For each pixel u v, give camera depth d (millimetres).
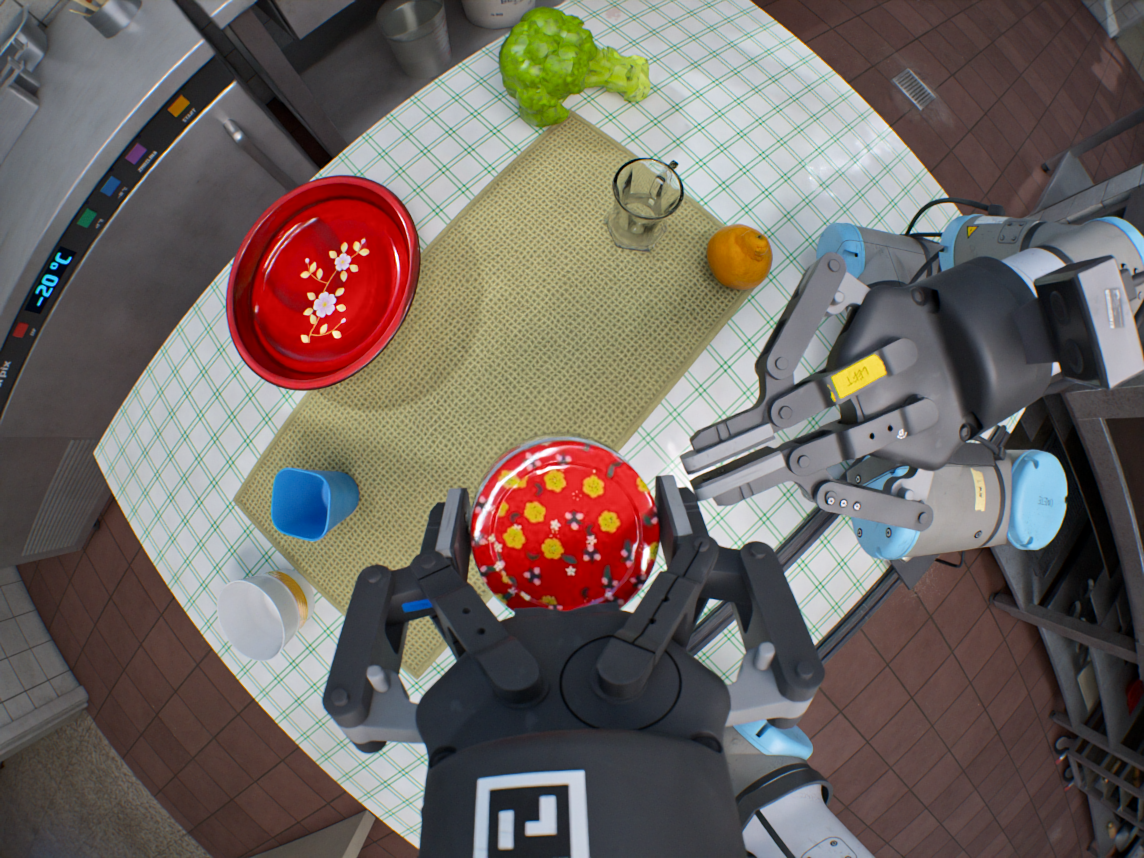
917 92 1354
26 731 795
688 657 136
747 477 204
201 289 833
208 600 537
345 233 532
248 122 609
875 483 384
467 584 154
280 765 1248
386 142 551
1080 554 1153
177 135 515
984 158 1355
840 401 192
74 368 631
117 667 1223
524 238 553
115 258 572
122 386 800
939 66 1356
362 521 544
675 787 85
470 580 547
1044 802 1358
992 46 1376
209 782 1232
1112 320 106
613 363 555
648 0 565
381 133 550
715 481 205
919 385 193
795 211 567
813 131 570
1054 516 338
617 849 71
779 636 137
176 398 538
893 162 575
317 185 494
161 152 513
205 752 1235
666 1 566
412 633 544
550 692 128
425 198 552
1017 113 1371
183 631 1241
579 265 555
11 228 383
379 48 1082
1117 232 159
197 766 1232
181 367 538
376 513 544
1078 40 1429
